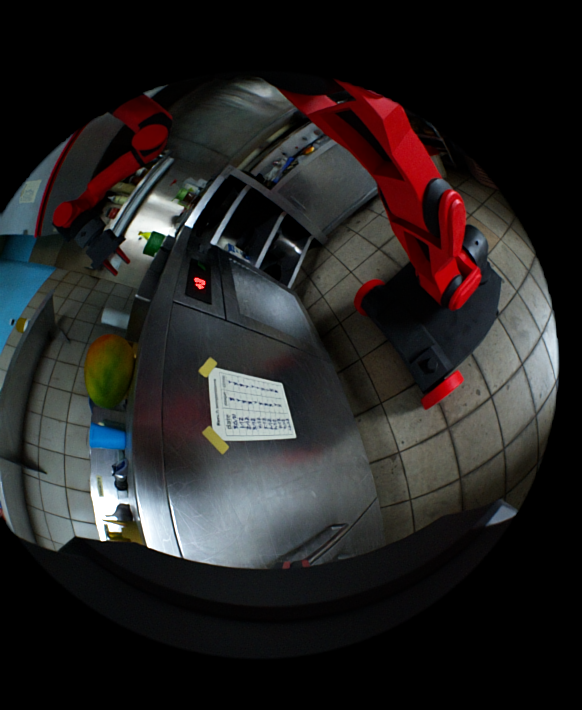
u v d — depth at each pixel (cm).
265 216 110.6
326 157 59.7
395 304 58.8
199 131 54.8
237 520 22.4
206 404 31.8
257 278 83.7
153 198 88.3
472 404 38.5
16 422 23.7
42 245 47.0
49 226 30.3
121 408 71.3
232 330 48.1
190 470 23.4
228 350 43.0
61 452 41.0
